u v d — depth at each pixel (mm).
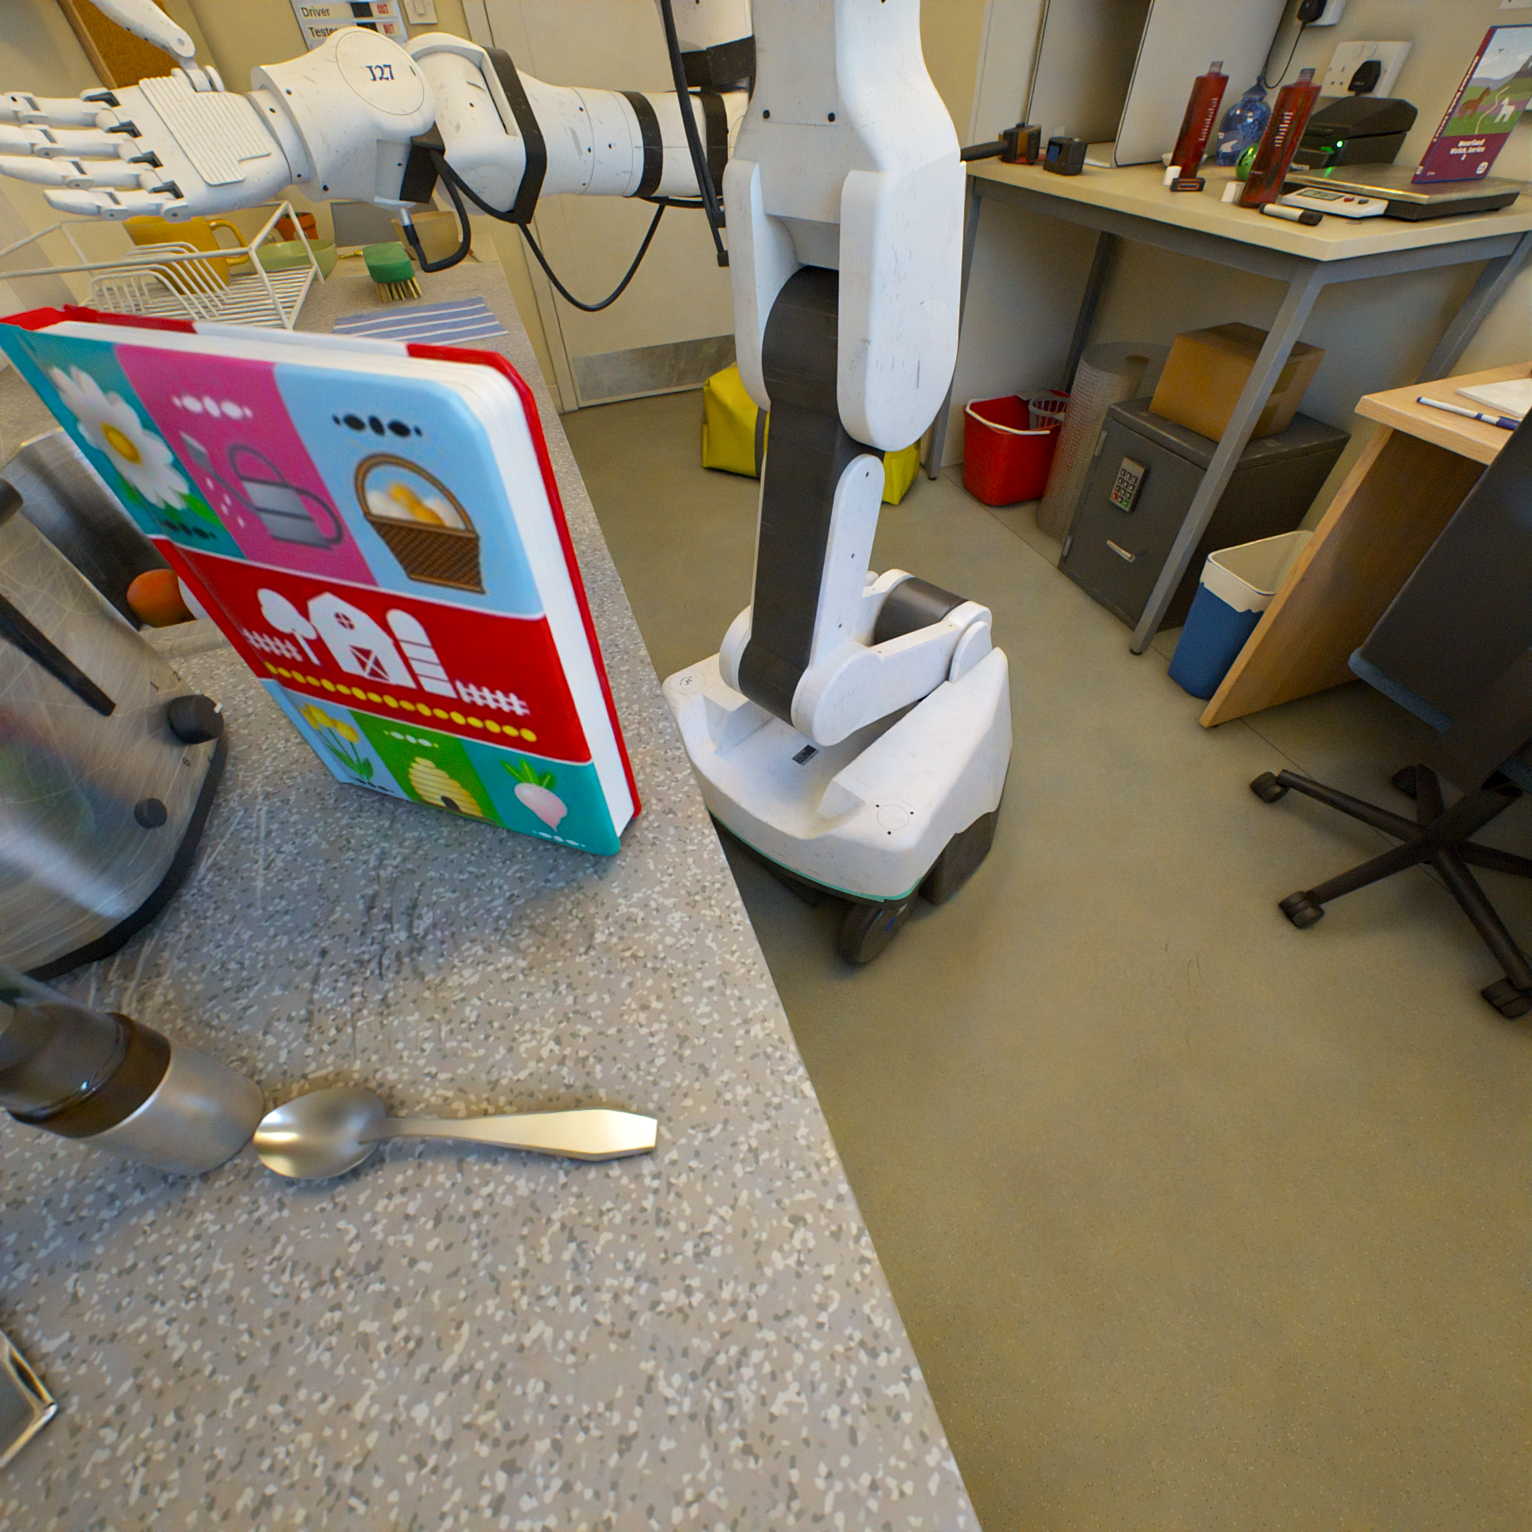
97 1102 186
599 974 273
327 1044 257
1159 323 2077
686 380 3146
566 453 611
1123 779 1504
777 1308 200
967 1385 848
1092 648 1815
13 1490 180
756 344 731
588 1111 232
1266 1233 943
